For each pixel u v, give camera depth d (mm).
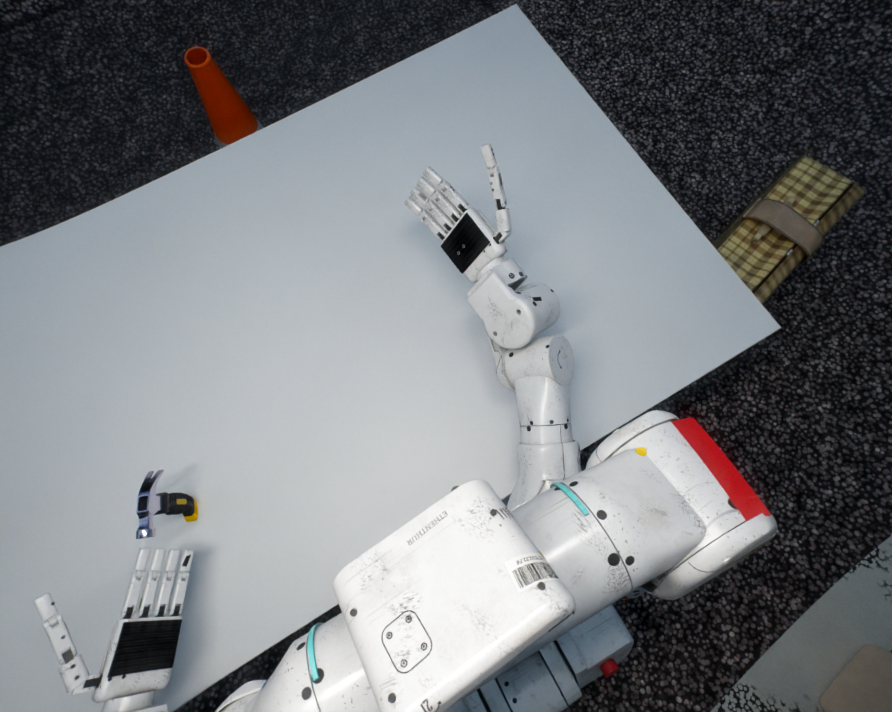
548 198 1030
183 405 927
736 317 958
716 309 963
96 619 836
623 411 914
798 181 1459
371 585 316
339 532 865
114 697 669
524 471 749
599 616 1163
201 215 1029
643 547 403
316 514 873
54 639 660
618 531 402
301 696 379
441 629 289
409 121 1083
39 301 984
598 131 1070
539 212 1022
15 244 1015
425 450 899
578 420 910
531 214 1021
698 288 974
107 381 940
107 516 877
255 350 953
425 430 909
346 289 983
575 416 912
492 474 887
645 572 408
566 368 758
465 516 327
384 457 897
